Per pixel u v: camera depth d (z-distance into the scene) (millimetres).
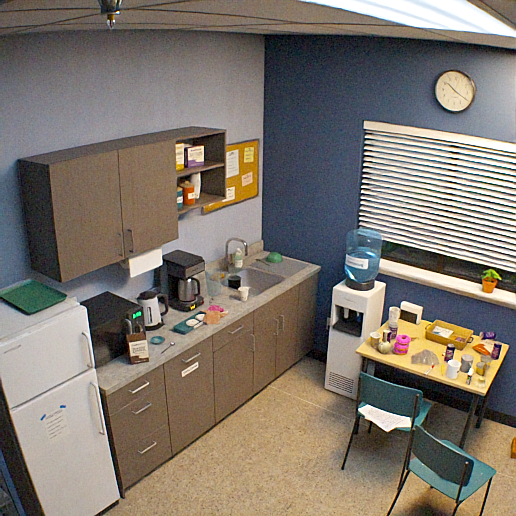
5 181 2629
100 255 2884
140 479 3308
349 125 3902
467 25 1901
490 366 3284
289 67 4048
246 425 3892
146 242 3152
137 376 2939
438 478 2725
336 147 4026
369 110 3766
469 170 3487
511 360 3638
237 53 3881
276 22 2684
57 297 2614
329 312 4537
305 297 4387
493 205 3458
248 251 4584
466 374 3209
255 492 3239
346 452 3403
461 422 3864
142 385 3016
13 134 2594
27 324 2343
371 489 3246
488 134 3289
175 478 3338
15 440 2355
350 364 4088
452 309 3833
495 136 3263
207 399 3588
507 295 3536
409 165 3754
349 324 4077
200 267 3622
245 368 3892
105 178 2783
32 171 2580
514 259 3463
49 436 2491
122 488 3075
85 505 2799
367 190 4043
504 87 3116
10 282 2800
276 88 4181
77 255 2752
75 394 2589
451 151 3505
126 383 2878
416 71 3454
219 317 3534
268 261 4487
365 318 3888
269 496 3206
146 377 3029
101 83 2976
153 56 3239
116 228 2934
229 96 3937
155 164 3056
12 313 2437
